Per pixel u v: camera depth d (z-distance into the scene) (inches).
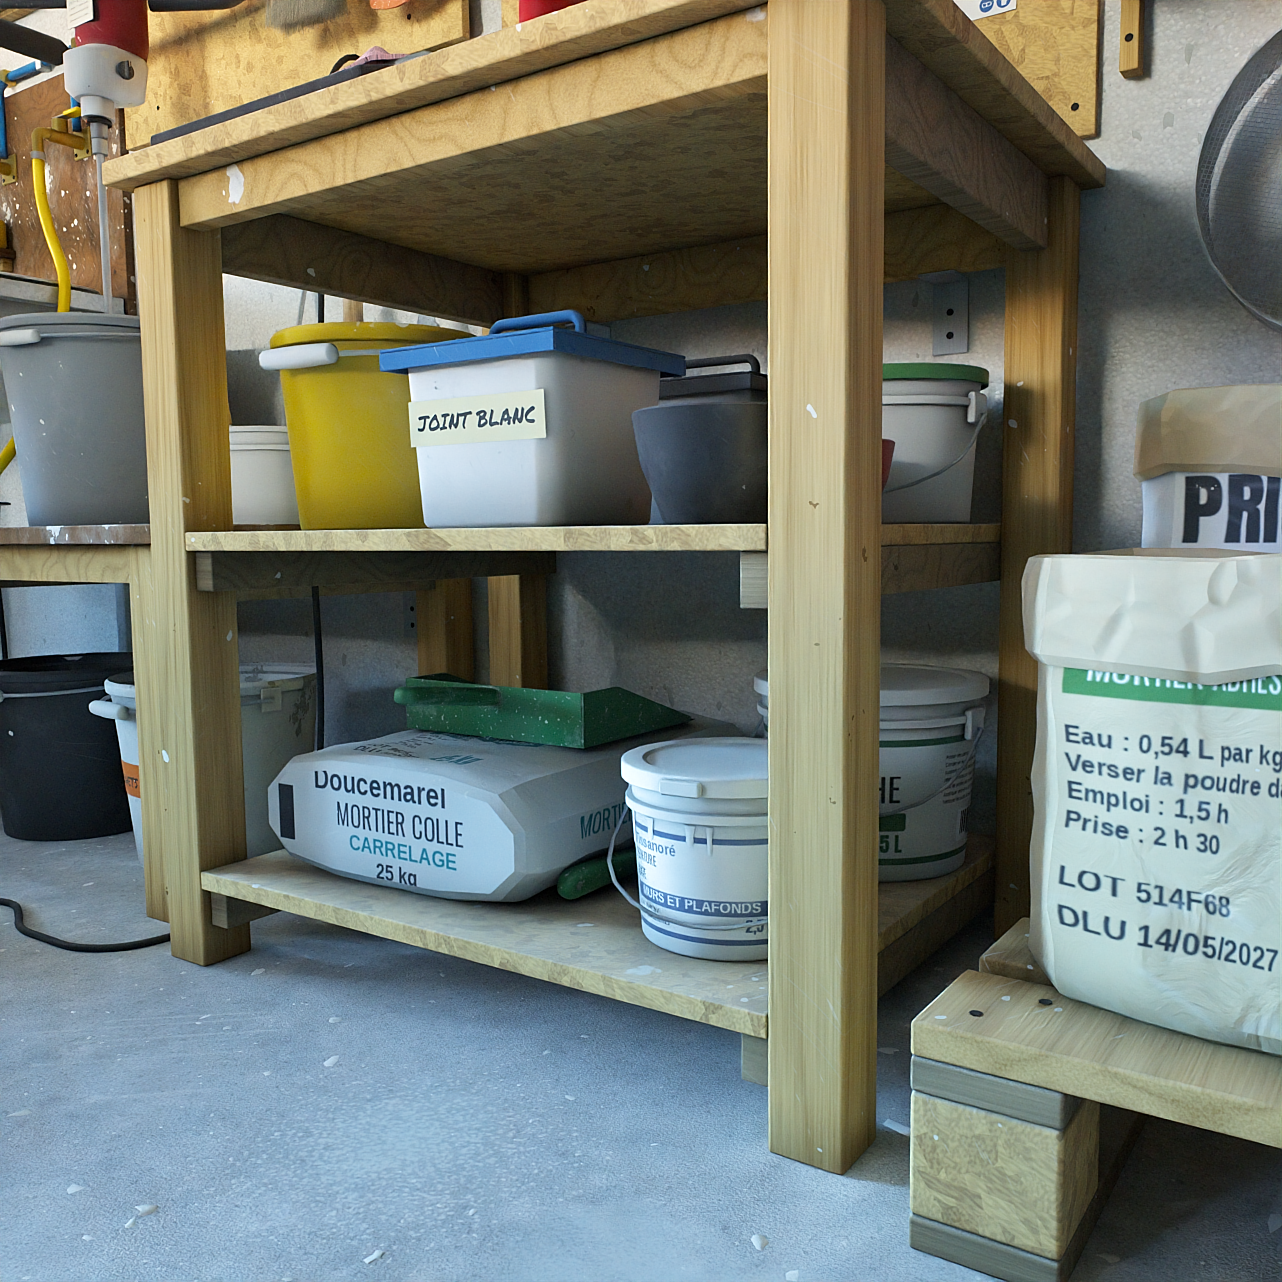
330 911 41.70
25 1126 33.96
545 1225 28.82
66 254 86.57
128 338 67.19
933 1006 27.98
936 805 43.42
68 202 85.87
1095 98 45.84
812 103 28.82
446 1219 29.12
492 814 39.66
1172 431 36.52
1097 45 45.68
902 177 44.62
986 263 47.29
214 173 42.60
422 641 65.63
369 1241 28.24
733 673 57.86
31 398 67.33
